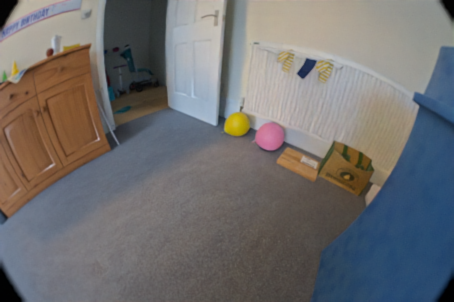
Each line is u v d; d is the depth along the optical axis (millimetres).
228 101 1495
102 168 788
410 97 415
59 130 532
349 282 197
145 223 559
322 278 335
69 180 620
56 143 528
